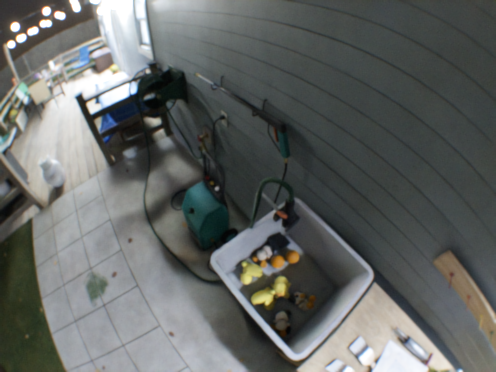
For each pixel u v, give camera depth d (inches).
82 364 37.96
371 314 28.93
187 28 45.74
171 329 51.88
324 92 27.16
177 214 77.69
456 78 11.06
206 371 44.26
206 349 48.79
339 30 19.54
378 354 23.69
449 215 17.77
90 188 83.97
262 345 50.01
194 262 66.37
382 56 17.27
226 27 34.98
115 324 50.16
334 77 24.41
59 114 132.95
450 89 12.31
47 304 48.16
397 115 19.68
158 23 57.51
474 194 13.70
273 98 36.60
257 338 51.43
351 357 24.33
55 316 46.26
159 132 109.24
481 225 13.32
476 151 12.12
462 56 9.13
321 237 40.24
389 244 29.08
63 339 41.65
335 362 23.93
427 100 15.40
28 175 83.76
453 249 18.04
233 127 54.00
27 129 124.38
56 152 100.93
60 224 70.78
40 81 110.95
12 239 61.35
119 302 55.15
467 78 9.88
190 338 50.64
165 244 69.85
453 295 18.60
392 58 16.39
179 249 69.00
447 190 17.21
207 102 58.76
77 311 49.97
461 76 10.42
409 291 27.72
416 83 15.58
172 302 57.41
